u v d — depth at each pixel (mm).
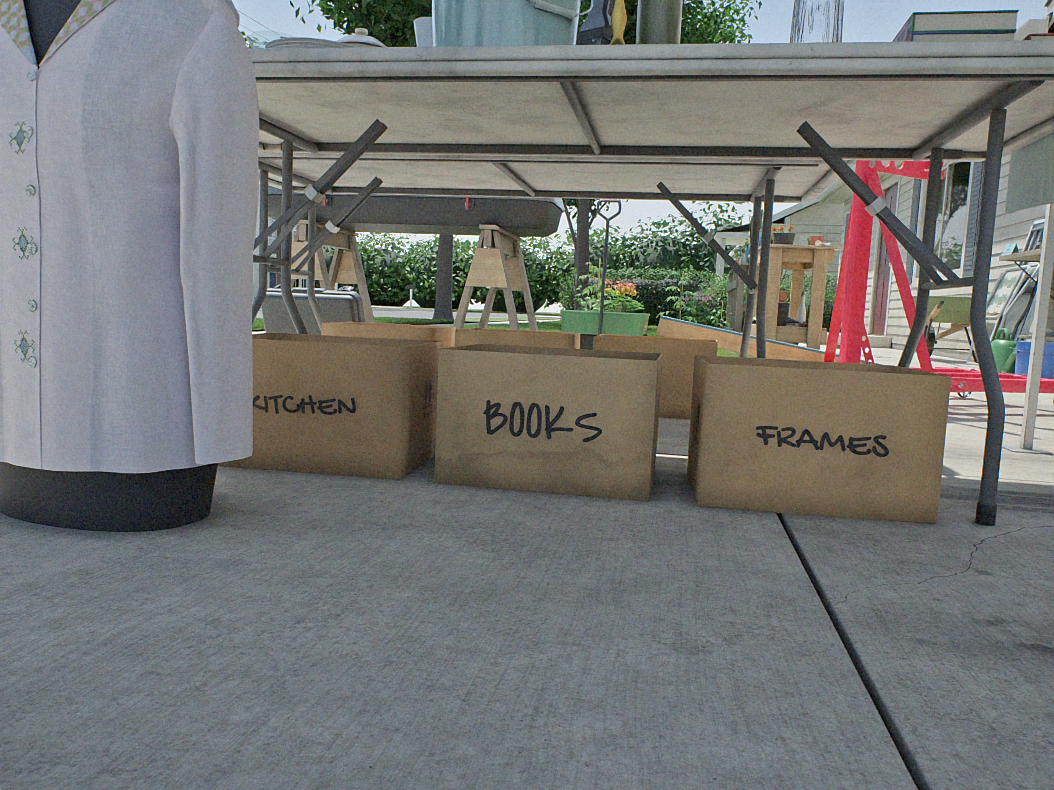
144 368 1065
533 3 1434
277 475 1497
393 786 552
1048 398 3990
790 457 1370
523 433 1450
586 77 1376
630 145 2013
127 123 1023
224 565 987
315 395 1512
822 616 906
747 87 1461
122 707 640
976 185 8184
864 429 1351
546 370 1431
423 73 1398
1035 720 686
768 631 855
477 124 1856
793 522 1321
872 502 1361
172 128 1047
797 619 893
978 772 602
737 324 7400
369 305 5253
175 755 577
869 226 3248
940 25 1298
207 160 1045
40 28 1065
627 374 1404
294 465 1532
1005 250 6213
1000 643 851
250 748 590
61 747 581
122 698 654
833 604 947
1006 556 1178
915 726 667
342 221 2663
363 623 828
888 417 1344
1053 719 689
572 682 718
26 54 1044
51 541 1049
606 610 895
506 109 1703
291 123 1934
